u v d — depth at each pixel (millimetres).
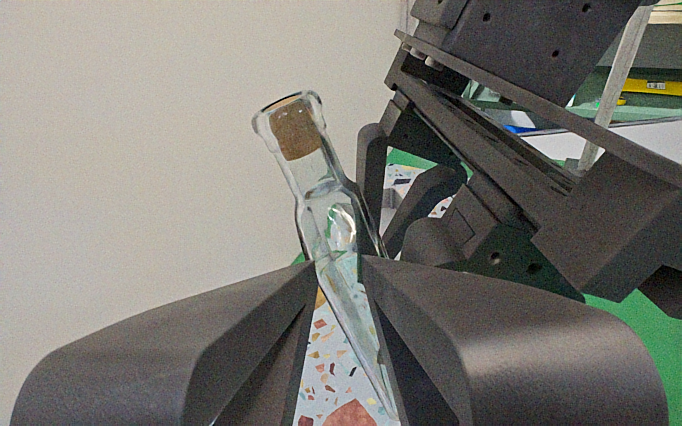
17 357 257
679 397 343
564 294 101
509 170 87
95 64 254
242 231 429
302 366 92
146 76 287
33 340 263
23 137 229
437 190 174
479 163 98
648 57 1664
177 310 60
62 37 234
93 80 255
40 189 244
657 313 413
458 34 95
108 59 260
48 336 271
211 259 397
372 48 592
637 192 59
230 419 74
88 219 275
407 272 78
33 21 220
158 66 293
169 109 310
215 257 401
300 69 448
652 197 57
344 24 506
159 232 332
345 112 568
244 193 416
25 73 222
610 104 552
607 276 62
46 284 262
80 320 289
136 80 281
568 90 107
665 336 391
